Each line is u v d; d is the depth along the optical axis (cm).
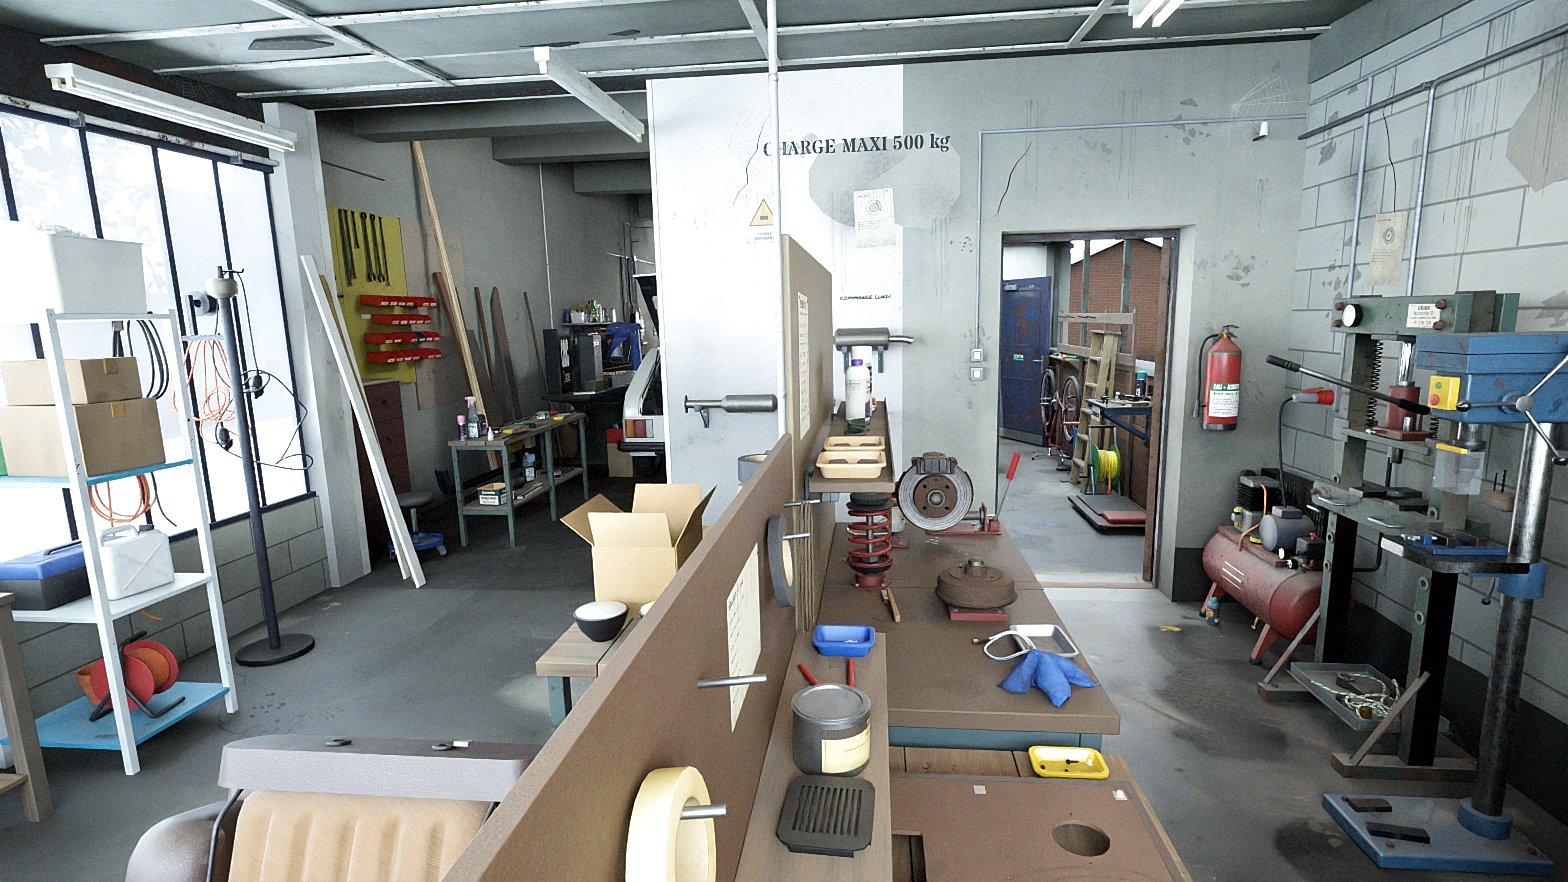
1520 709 258.6
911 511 253.7
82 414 275.9
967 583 194.2
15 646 254.6
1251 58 381.7
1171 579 432.9
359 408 472.4
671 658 58.4
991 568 203.2
